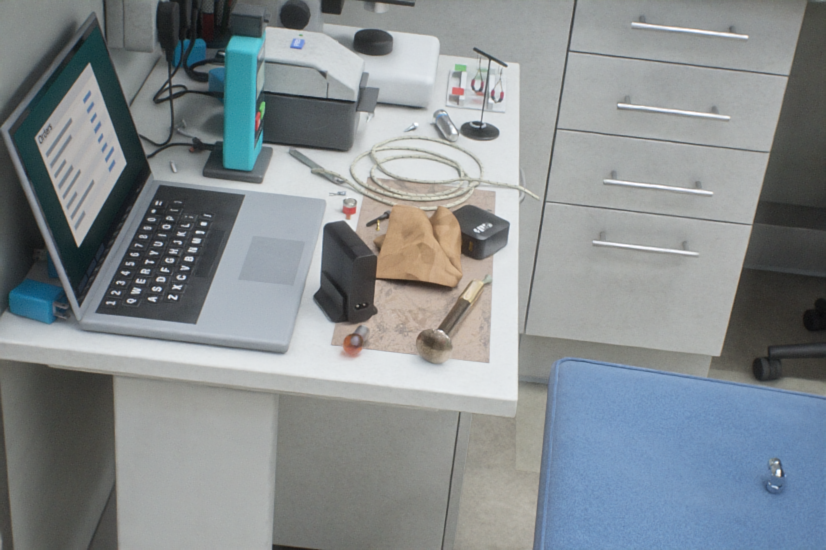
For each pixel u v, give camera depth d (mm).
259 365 1414
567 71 2302
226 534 1576
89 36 1567
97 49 1585
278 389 1418
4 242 1437
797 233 3145
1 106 1379
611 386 1916
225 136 1731
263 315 1466
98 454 1976
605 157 2379
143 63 1984
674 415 1873
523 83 2318
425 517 2146
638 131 2351
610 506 1677
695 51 2272
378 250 1639
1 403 1479
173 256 1552
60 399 1733
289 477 2120
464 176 1834
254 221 1640
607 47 2277
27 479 1624
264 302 1488
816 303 2949
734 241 2448
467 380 1428
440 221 1603
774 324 2984
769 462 1742
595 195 2417
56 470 1752
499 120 2001
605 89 2315
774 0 2220
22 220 1491
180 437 1508
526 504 2384
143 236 1580
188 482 1540
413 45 2074
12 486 1565
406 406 1463
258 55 1692
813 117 3052
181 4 1820
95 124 1544
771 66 2277
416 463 2092
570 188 2413
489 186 1816
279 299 1497
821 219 3149
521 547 2288
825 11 2927
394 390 1410
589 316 2545
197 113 1920
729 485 1754
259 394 1472
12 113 1348
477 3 2251
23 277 1518
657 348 2573
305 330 1478
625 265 2486
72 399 1793
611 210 2431
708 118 2284
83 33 1552
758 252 3176
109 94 1600
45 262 1544
